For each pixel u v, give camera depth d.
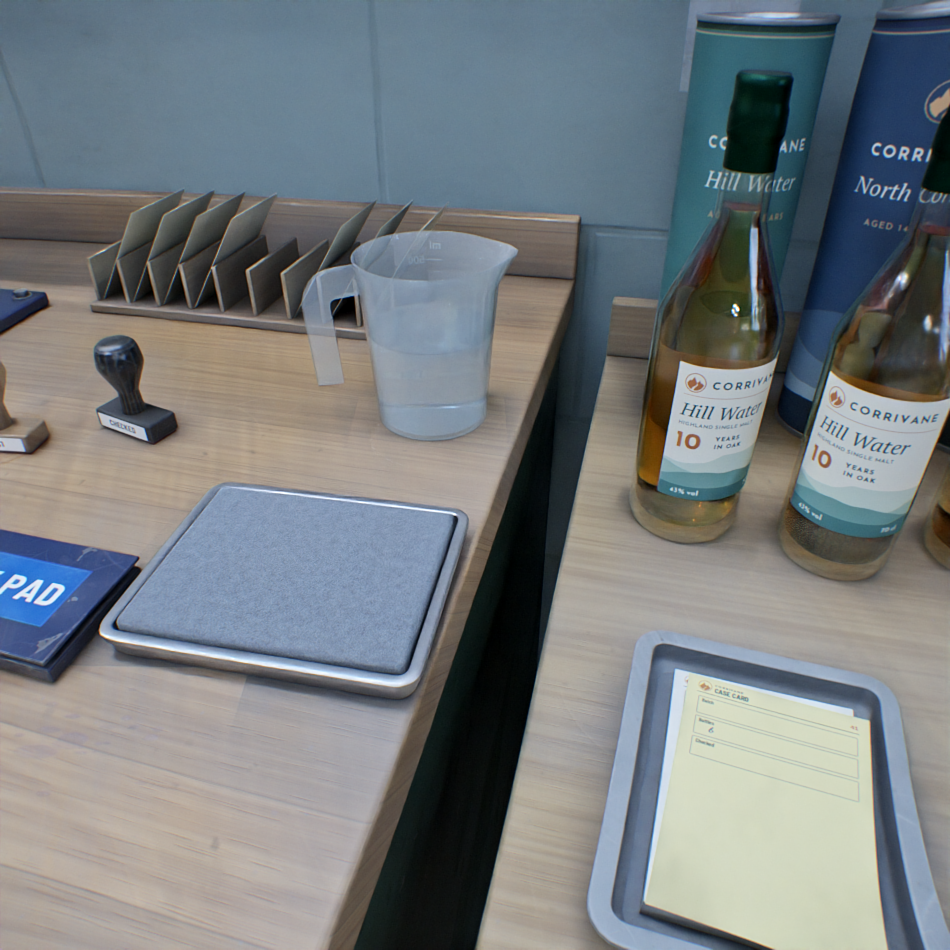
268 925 0.246
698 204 0.547
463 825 0.579
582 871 0.339
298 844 0.271
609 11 0.639
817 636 0.455
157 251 0.663
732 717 0.387
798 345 0.623
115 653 0.348
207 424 0.520
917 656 0.439
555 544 0.997
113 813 0.280
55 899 0.253
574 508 0.565
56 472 0.473
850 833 0.331
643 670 0.408
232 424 0.520
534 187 0.742
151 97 0.790
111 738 0.309
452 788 0.503
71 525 0.428
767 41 0.469
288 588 0.355
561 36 0.660
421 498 0.445
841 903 0.306
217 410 0.536
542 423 0.735
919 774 0.374
